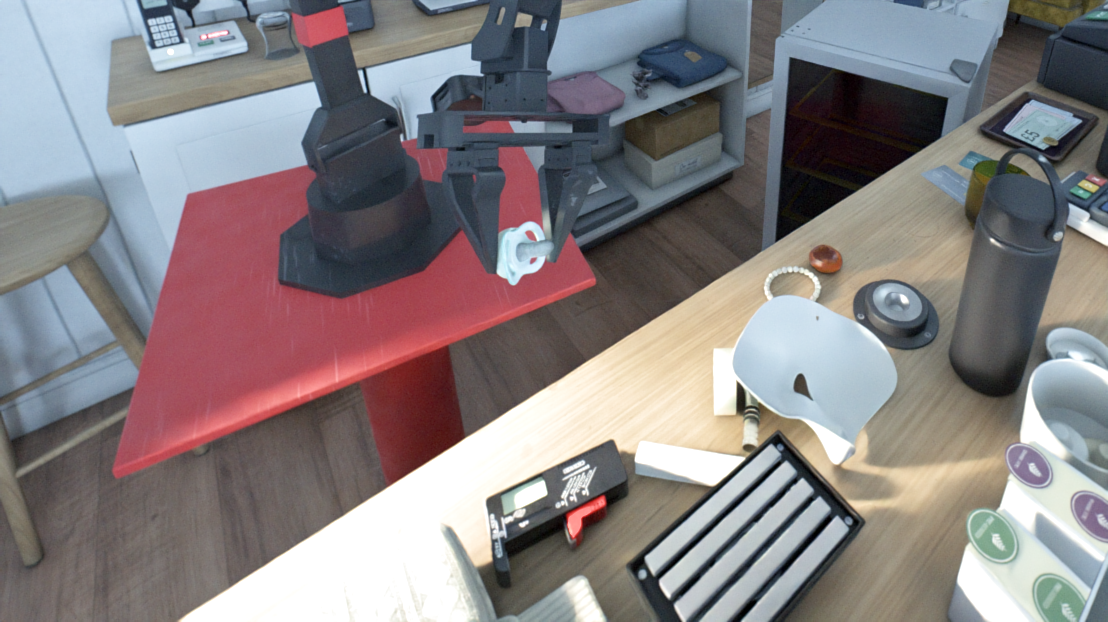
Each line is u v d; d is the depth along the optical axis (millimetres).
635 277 1958
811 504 479
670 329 678
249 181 889
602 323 1792
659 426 578
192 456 1415
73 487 1347
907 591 467
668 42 2349
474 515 504
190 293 702
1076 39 1198
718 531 448
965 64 1467
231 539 1268
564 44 2107
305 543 482
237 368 619
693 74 2129
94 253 1445
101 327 1497
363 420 1506
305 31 684
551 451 554
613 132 2370
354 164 738
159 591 1186
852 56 1510
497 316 688
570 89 1975
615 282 1937
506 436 564
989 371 606
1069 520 448
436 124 427
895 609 457
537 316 1807
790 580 422
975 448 569
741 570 433
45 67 1298
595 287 1915
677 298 1887
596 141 525
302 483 1371
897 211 876
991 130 1078
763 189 2395
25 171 1326
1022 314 574
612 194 2072
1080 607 400
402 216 755
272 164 1293
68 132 1352
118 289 1496
